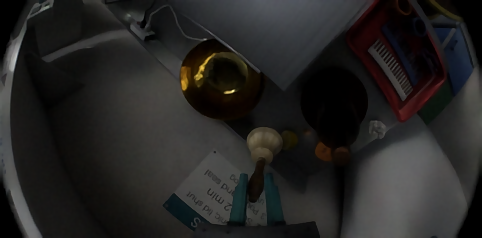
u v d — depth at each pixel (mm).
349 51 260
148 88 382
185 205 269
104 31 384
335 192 558
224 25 184
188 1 182
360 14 200
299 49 159
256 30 170
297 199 431
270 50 176
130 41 437
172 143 339
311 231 97
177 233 227
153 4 403
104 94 290
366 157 370
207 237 101
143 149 290
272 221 127
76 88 229
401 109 233
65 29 199
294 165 498
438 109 299
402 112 228
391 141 298
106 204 179
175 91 430
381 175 265
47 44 151
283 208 386
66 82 186
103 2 456
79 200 129
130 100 330
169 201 257
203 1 174
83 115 229
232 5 162
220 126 446
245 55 195
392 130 319
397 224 132
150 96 372
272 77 194
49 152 101
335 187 579
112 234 152
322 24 129
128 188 226
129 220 191
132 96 339
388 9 142
